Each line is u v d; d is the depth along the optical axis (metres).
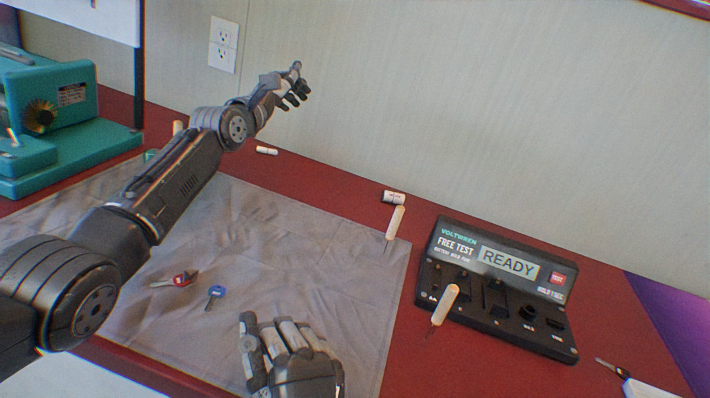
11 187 0.586
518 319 0.634
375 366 0.513
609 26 0.730
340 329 0.550
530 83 0.803
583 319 0.715
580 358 0.625
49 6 0.743
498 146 0.873
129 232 0.411
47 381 0.544
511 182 0.900
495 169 0.896
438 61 0.828
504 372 0.561
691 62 0.722
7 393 0.591
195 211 0.691
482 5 0.765
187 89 1.000
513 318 0.633
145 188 0.451
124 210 0.428
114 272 0.385
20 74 0.642
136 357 0.442
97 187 0.678
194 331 0.488
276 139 0.999
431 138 0.901
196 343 0.475
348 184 0.927
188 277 0.553
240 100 0.605
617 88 0.769
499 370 0.562
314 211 0.789
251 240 0.663
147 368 0.436
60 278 0.338
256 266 0.614
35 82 0.665
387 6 0.807
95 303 0.366
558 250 0.916
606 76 0.765
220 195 0.752
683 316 0.808
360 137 0.942
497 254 0.704
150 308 0.500
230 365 0.462
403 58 0.843
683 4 0.682
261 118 0.627
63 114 0.739
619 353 0.660
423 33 0.812
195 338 0.480
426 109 0.876
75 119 0.769
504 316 0.631
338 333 0.544
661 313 0.797
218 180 0.796
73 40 1.020
